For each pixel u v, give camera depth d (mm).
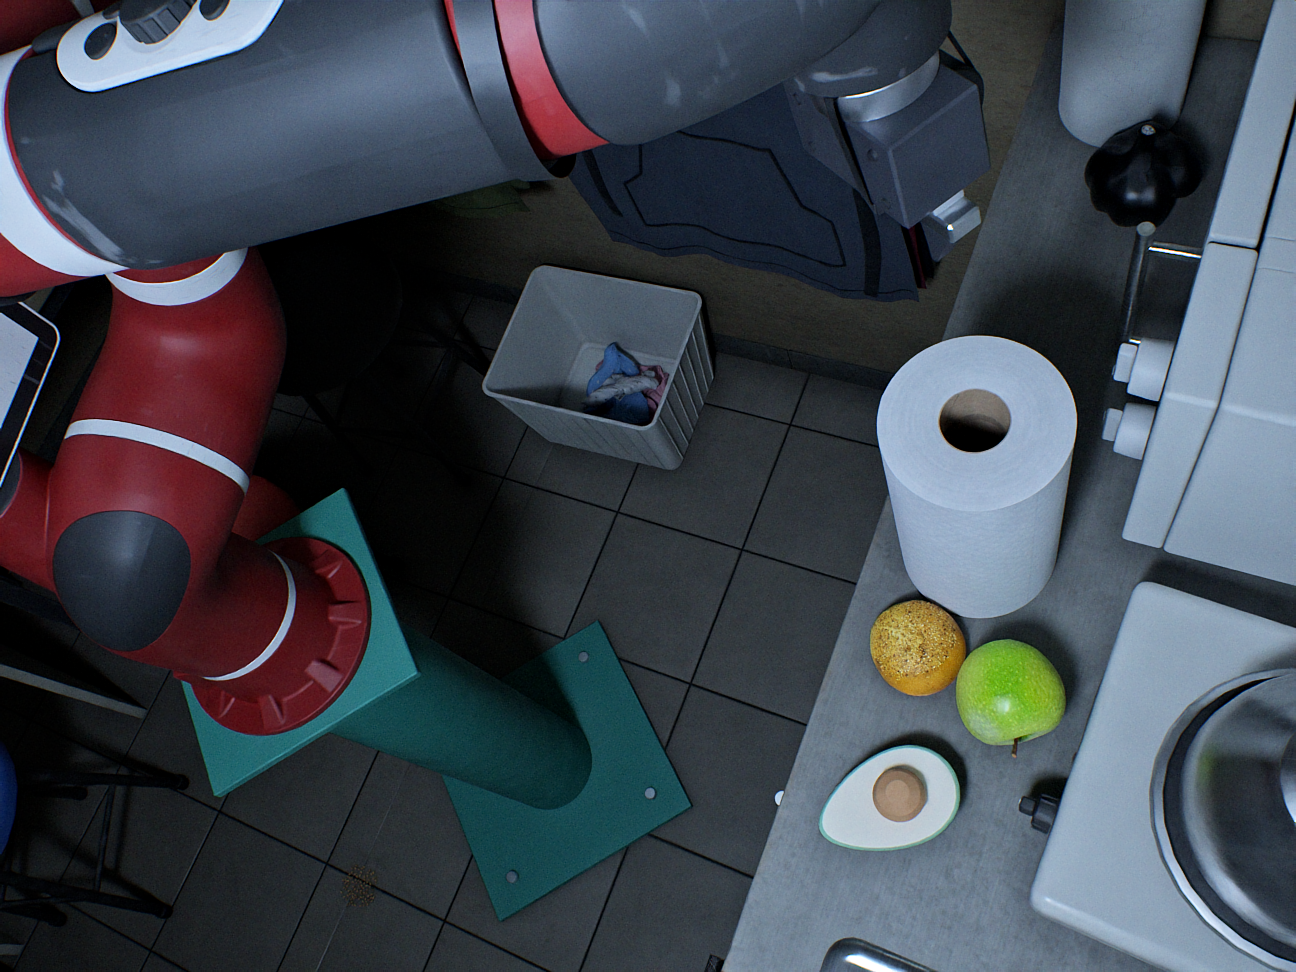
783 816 871
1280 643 770
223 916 1927
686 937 1719
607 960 1736
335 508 1203
